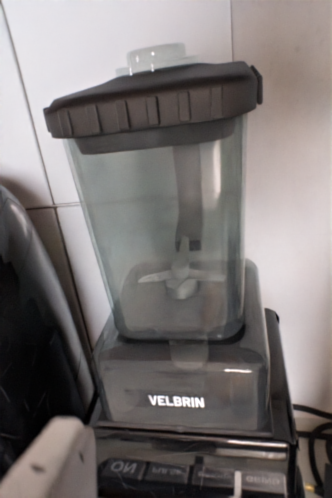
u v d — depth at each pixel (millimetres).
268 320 326
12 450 232
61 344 302
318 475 384
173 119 165
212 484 252
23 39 314
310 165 321
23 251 275
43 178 368
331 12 273
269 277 376
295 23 279
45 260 306
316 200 333
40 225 393
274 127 313
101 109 169
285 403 253
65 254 406
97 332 444
